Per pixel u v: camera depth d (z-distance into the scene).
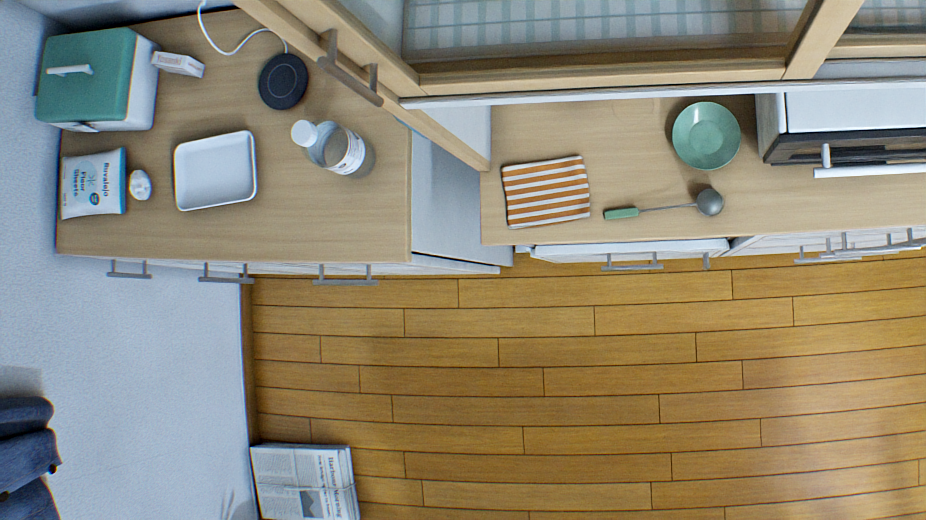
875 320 1.958
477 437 1.906
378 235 1.146
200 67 1.184
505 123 1.156
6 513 0.881
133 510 1.255
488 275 1.983
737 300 1.970
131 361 1.364
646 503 1.875
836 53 0.718
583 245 1.501
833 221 1.128
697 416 1.917
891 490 1.874
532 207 1.131
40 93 1.068
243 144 1.169
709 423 1.913
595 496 1.878
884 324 1.956
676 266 1.987
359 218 1.151
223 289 1.827
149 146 1.172
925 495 1.869
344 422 1.909
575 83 0.712
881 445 1.897
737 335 1.954
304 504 1.787
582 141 1.151
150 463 1.359
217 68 1.197
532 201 1.132
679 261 1.989
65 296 1.165
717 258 1.990
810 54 0.651
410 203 1.173
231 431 1.757
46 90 1.069
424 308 1.968
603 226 1.128
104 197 1.124
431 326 1.959
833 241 1.459
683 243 1.501
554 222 1.126
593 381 1.934
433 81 0.696
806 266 1.985
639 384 1.932
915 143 0.981
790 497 1.875
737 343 1.950
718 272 1.984
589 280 1.981
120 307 1.353
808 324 1.958
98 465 1.175
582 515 1.869
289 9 0.483
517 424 1.913
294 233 1.146
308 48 0.544
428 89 0.706
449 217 1.399
